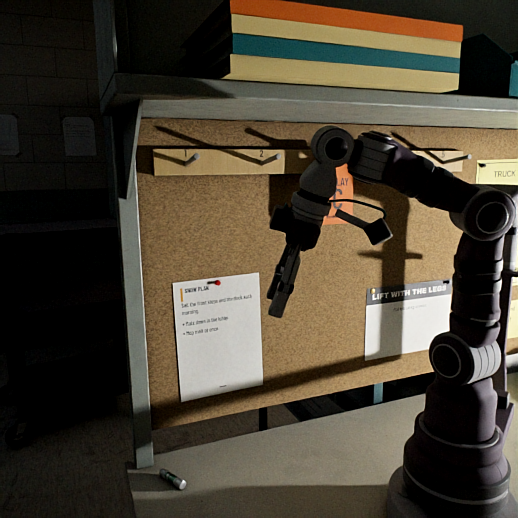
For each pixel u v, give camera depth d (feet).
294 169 2.587
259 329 2.723
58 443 7.660
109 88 1.694
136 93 1.555
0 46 10.414
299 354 2.862
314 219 1.720
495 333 1.865
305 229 1.699
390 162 1.649
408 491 2.113
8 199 11.017
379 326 3.049
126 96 1.602
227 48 1.659
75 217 11.641
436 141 2.961
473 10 2.913
